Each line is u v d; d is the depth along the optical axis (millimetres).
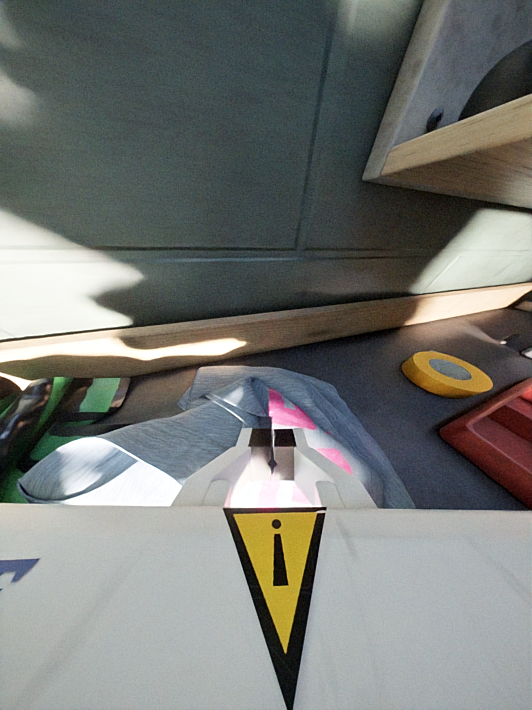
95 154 79
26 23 56
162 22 62
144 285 130
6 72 60
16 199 82
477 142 71
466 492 104
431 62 80
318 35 73
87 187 85
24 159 74
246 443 67
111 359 145
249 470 63
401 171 99
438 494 102
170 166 89
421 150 88
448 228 182
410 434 133
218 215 111
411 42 81
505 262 278
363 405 153
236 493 57
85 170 81
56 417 121
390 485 98
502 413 137
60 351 125
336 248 158
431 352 195
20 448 93
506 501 101
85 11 57
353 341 244
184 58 68
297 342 220
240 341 182
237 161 95
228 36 68
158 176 90
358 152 109
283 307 196
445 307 283
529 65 65
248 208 113
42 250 98
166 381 169
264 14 67
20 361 121
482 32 77
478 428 136
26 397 101
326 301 212
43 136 72
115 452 86
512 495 103
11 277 103
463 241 206
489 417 145
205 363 193
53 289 114
